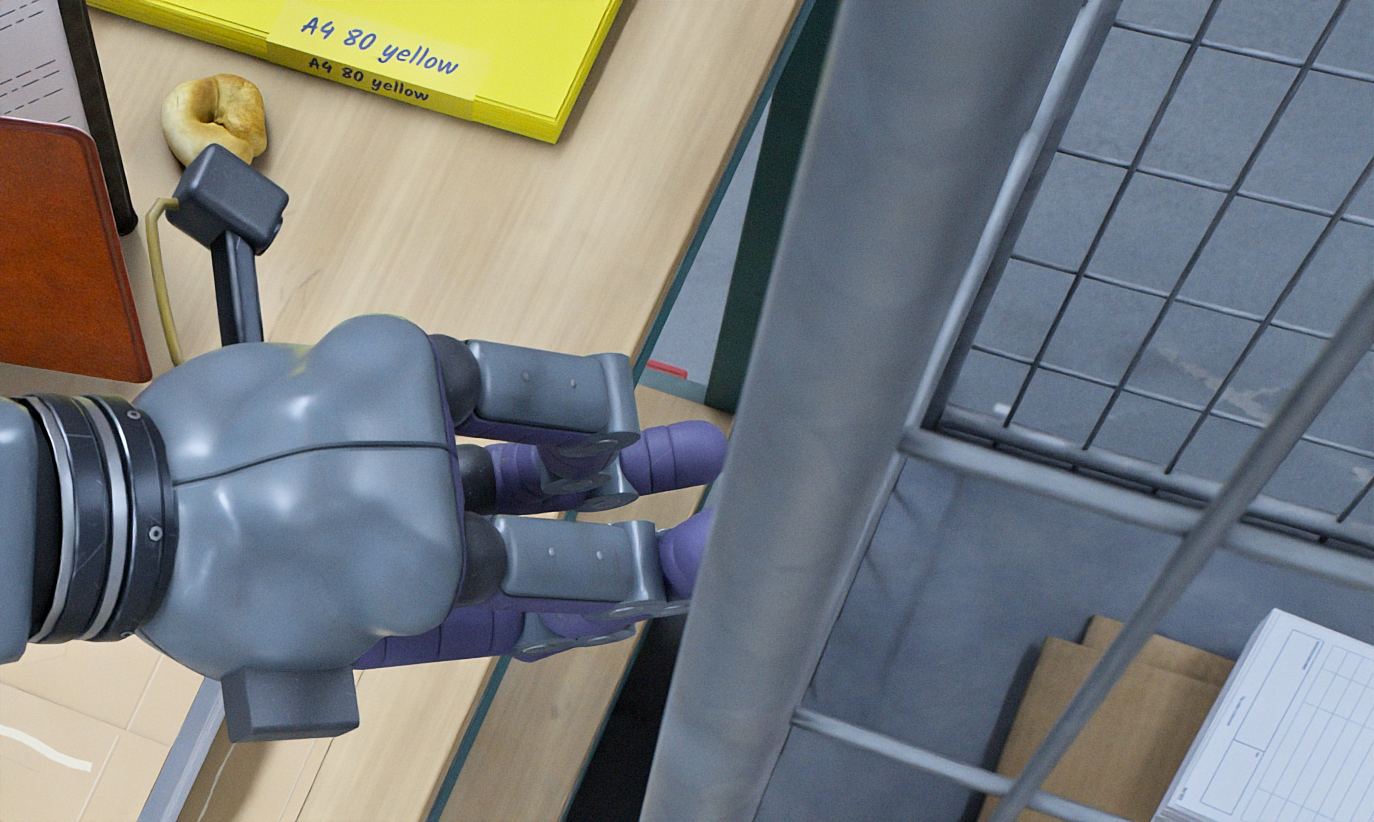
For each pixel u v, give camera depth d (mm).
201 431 517
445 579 514
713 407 1532
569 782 1453
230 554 516
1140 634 324
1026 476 307
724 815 436
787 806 1464
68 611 513
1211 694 1438
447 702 901
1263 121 1809
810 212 259
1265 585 1474
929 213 249
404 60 990
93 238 866
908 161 241
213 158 554
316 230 985
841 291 265
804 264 267
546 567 535
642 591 559
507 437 552
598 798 1691
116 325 924
